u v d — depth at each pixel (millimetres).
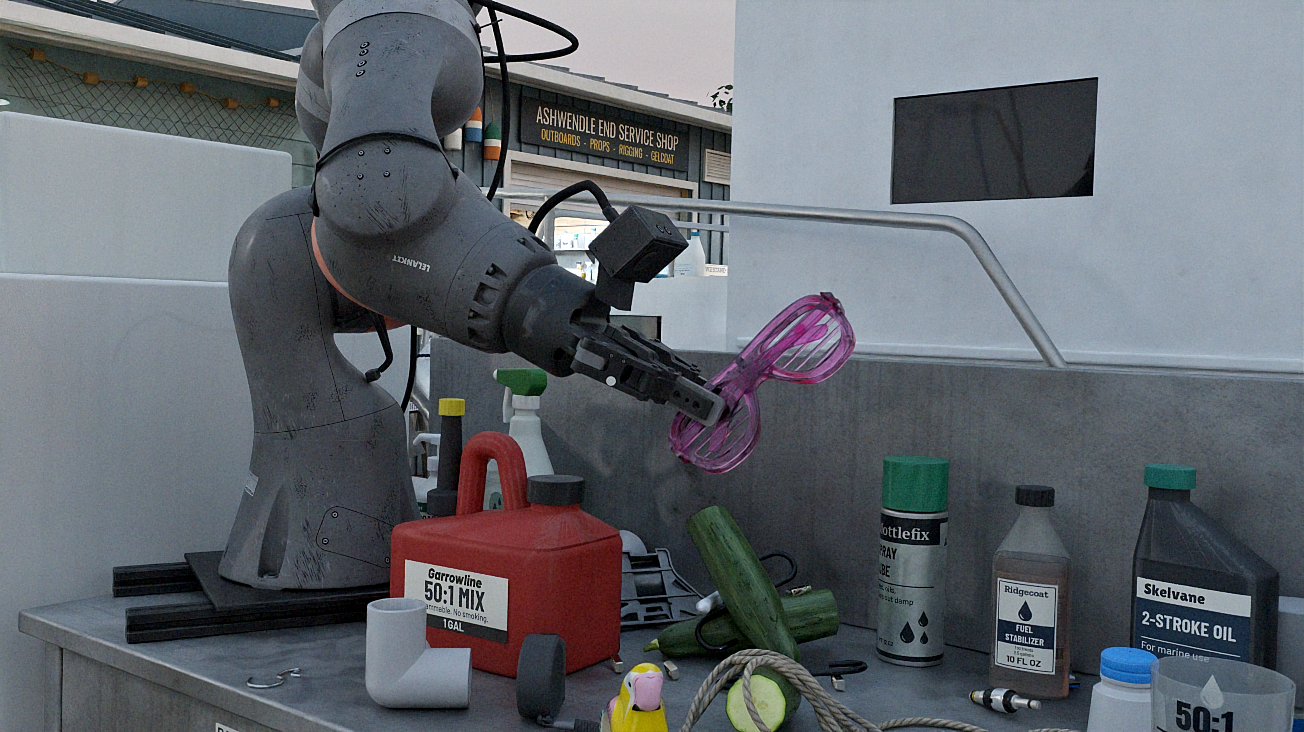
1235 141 1711
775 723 905
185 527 1558
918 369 1290
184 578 1427
